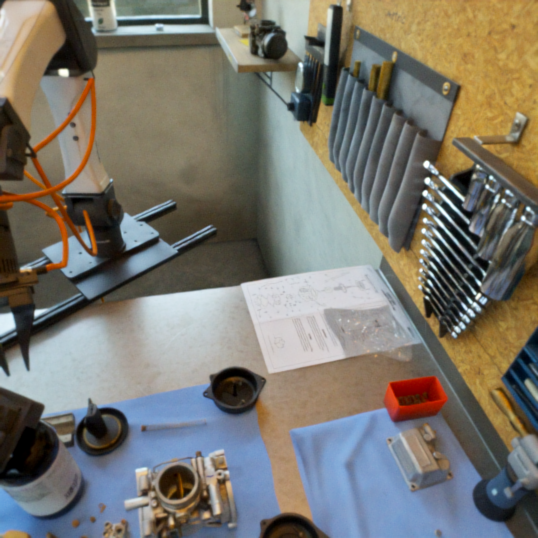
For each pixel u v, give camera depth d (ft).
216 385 2.092
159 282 6.958
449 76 1.784
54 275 6.983
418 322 2.416
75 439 1.829
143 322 2.412
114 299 6.625
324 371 2.209
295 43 4.207
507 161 1.528
